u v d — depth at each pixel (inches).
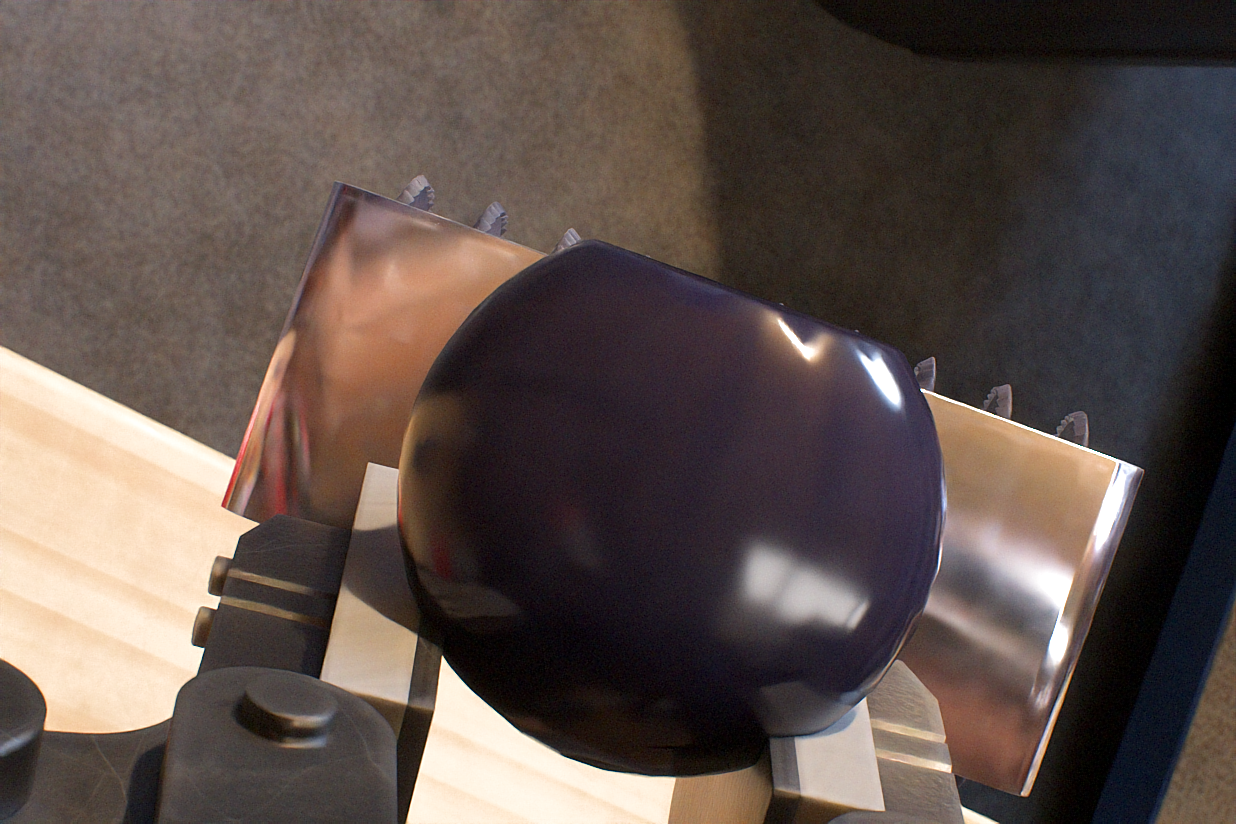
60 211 51.83
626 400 6.52
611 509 6.50
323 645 6.88
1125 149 65.97
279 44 54.04
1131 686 67.16
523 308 6.69
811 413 6.55
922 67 62.53
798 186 60.88
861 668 6.66
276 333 54.40
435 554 6.67
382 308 8.30
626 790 18.35
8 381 15.90
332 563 7.32
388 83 55.37
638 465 6.50
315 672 6.74
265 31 53.86
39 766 6.00
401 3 55.41
